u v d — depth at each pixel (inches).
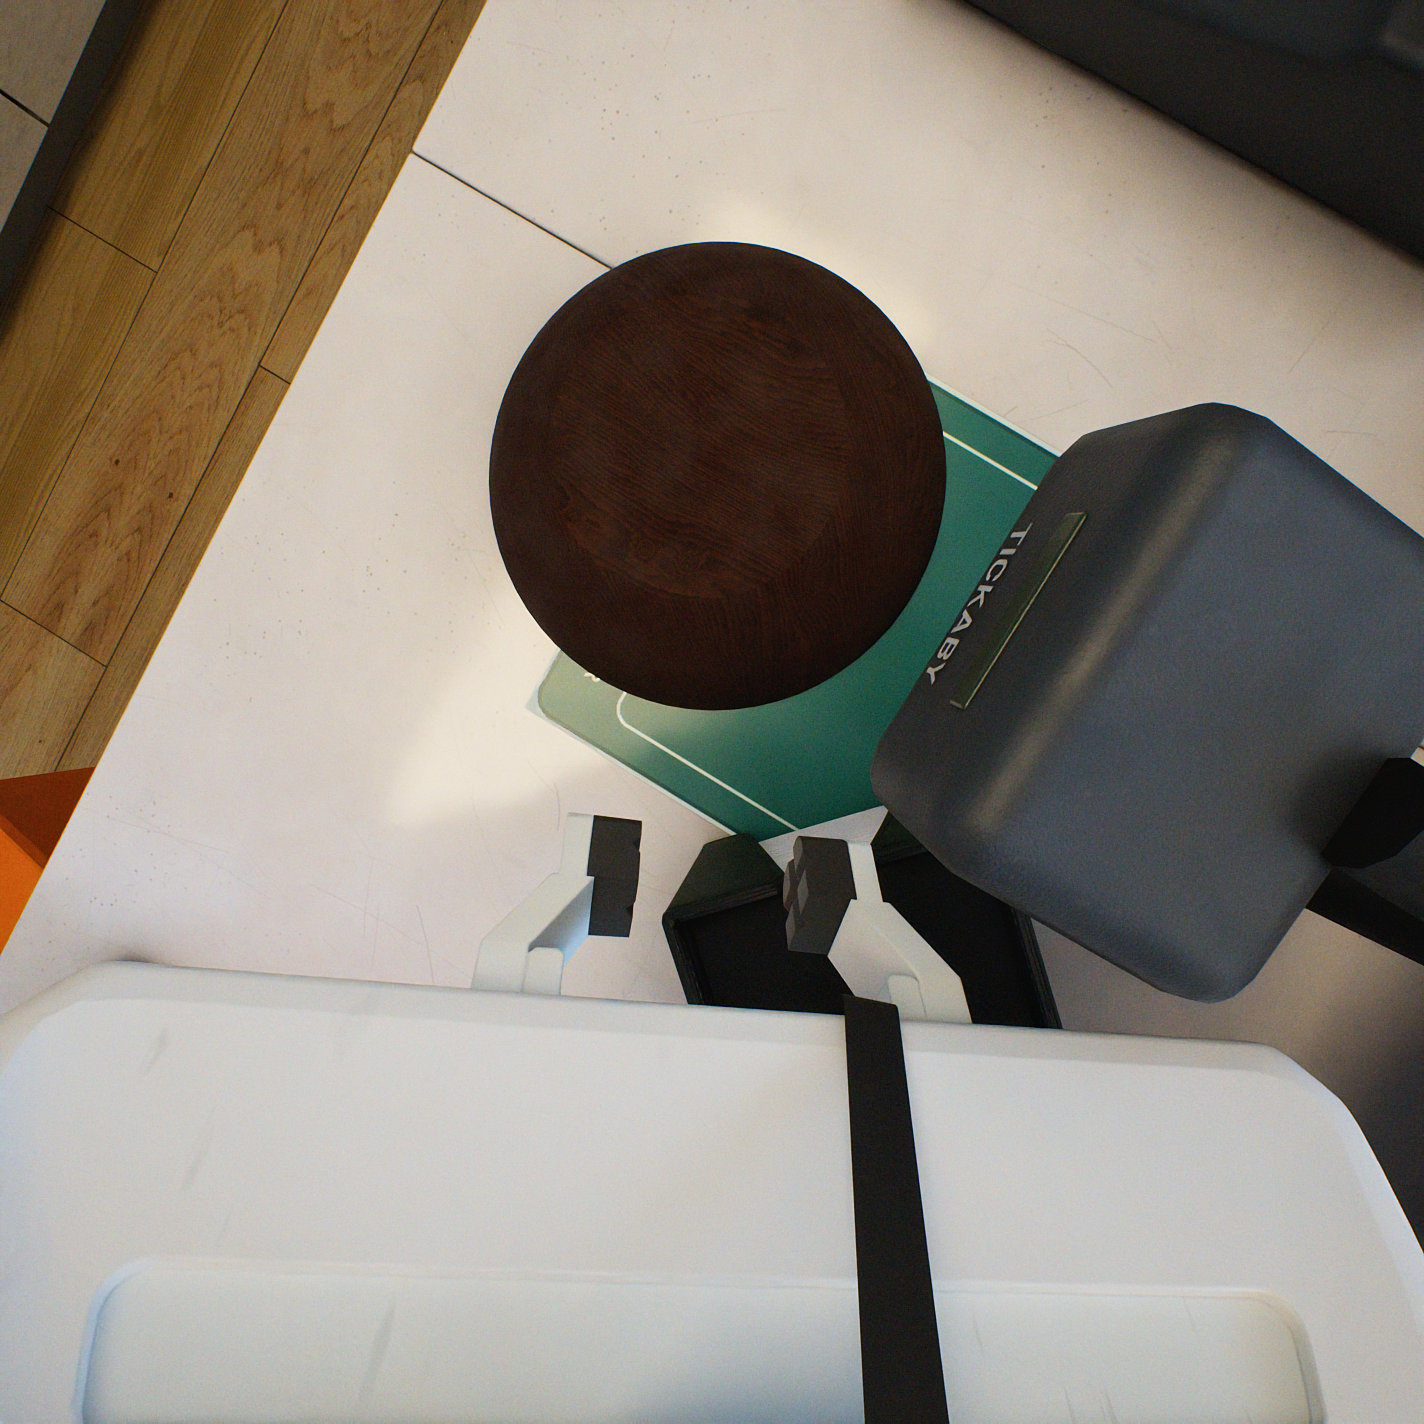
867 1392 3.51
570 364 11.75
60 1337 3.60
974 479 13.27
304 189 50.38
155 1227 3.95
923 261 13.13
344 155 50.02
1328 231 12.59
